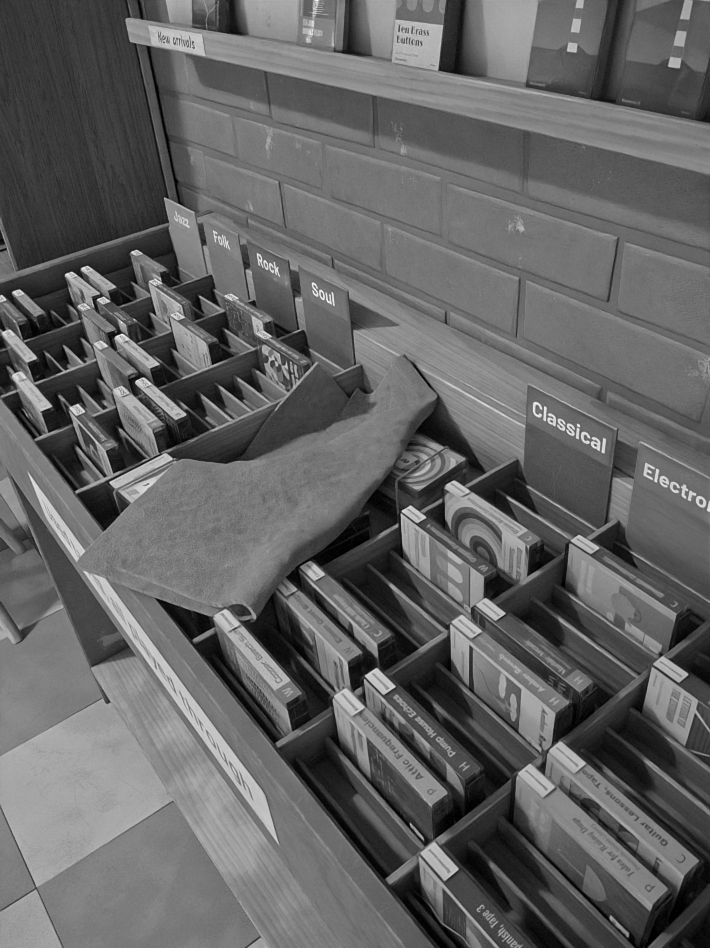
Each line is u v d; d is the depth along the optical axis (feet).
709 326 2.173
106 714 5.342
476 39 2.333
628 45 1.859
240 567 2.209
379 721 1.775
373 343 3.019
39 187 4.114
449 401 2.781
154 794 4.851
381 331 3.071
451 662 2.060
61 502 2.593
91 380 3.375
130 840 4.627
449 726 1.949
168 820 4.710
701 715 1.760
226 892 4.349
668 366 2.345
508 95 2.036
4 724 5.335
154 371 3.103
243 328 3.508
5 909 4.350
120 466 2.734
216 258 3.807
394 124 2.866
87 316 3.512
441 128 2.684
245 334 3.517
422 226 2.985
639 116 1.765
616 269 2.361
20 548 6.640
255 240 3.897
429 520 2.285
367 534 2.450
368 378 3.156
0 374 3.538
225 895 4.336
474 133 2.574
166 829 4.666
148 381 3.020
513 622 1.967
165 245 4.188
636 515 2.263
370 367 3.109
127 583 2.249
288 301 3.405
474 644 1.924
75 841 4.643
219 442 2.901
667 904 1.438
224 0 3.191
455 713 2.043
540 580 2.209
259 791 1.893
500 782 1.850
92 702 5.428
